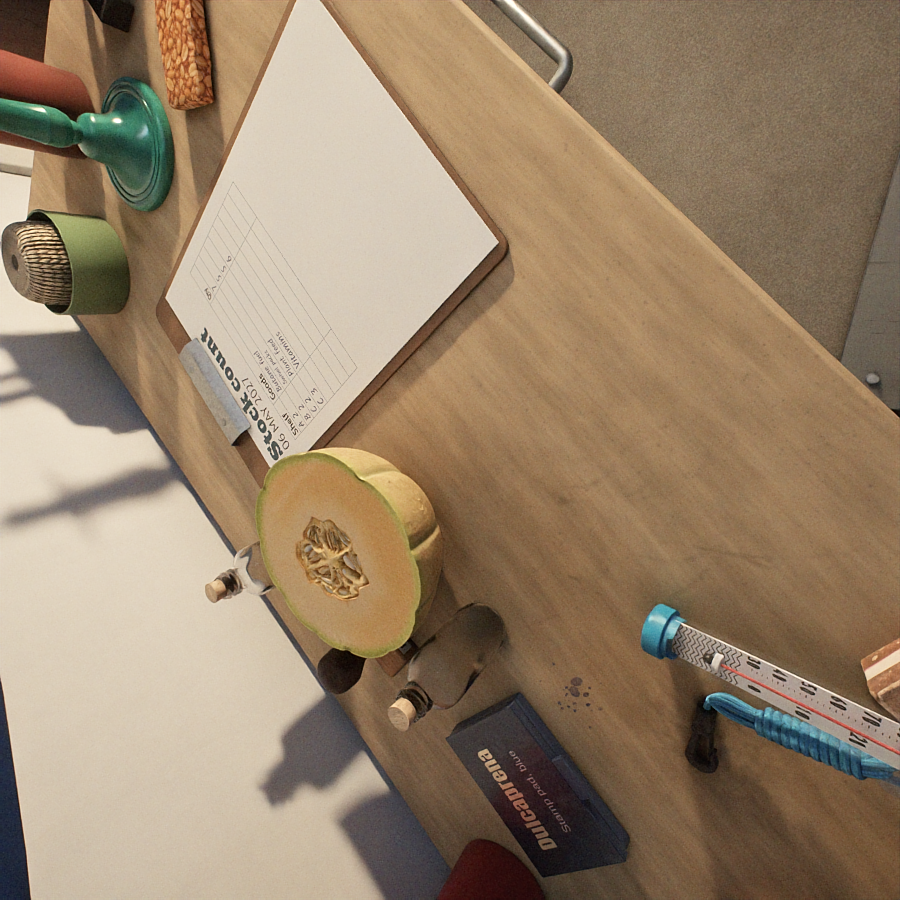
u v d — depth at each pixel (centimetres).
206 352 46.1
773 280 92.4
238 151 37.9
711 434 25.4
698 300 24.3
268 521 35.0
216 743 42.4
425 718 42.4
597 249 26.2
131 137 42.0
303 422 41.2
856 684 24.6
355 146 32.2
